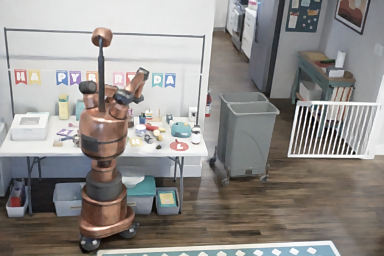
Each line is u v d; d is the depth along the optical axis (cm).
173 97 485.2
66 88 466.3
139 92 397.9
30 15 430.9
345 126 643.1
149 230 439.9
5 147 411.0
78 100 463.2
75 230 432.3
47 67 454.5
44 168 501.1
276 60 731.7
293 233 451.5
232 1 1050.2
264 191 513.3
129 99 359.5
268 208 485.4
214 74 841.6
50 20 435.2
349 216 483.1
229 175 537.8
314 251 429.6
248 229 452.0
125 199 405.9
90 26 442.2
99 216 395.6
